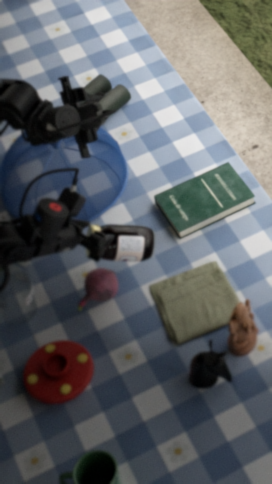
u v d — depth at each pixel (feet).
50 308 7.400
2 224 6.639
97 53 9.459
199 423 6.694
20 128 6.592
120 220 7.983
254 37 13.349
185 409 6.771
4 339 7.220
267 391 6.848
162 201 7.999
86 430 6.685
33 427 6.713
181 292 7.429
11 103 6.502
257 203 8.062
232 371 6.969
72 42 9.588
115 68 9.297
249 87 12.651
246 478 6.406
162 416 6.740
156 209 8.053
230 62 13.005
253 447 6.557
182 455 6.534
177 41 13.344
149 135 8.655
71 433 6.672
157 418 6.730
